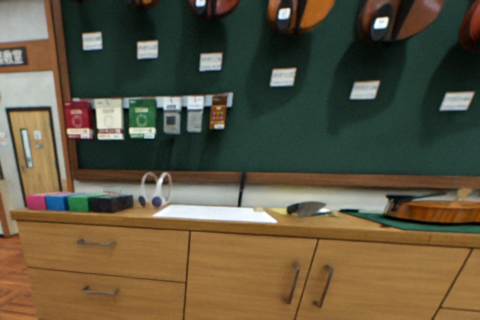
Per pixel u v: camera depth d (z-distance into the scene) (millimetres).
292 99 923
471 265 651
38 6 4656
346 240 689
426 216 711
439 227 687
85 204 838
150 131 958
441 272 671
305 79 893
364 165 960
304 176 1004
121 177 1149
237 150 1024
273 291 786
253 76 919
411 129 891
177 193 1160
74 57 1006
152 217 774
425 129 883
